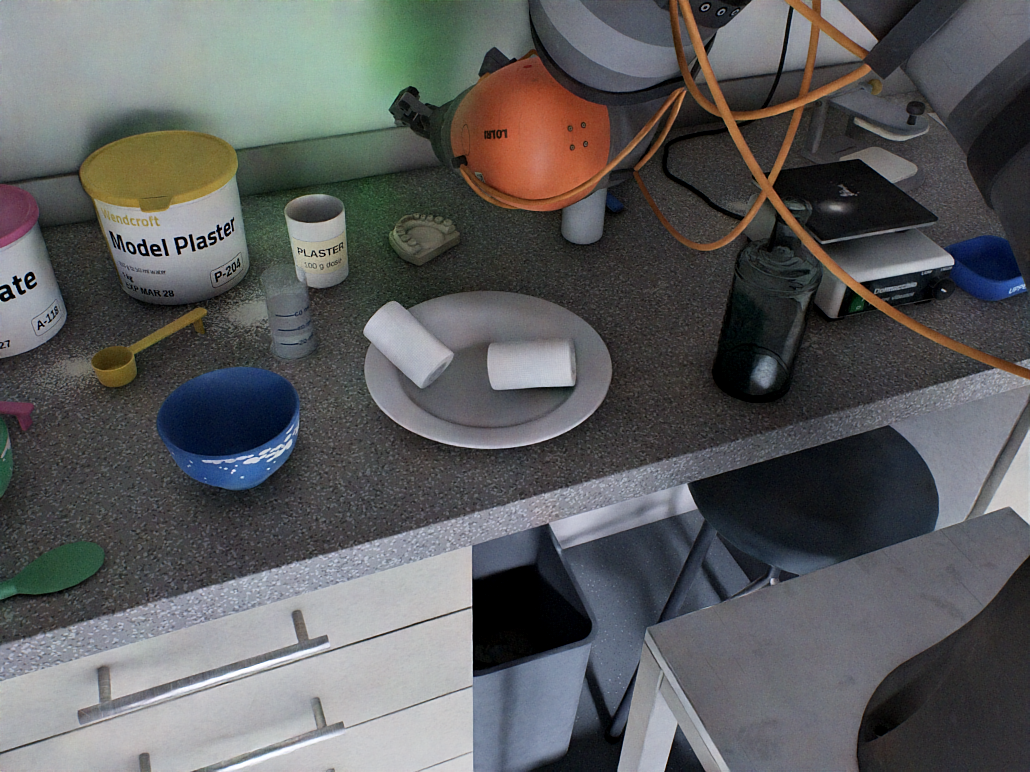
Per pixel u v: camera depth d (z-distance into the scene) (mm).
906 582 754
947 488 1247
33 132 1006
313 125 1120
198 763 886
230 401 787
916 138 1307
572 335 884
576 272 1020
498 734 1380
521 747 1437
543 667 1292
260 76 1060
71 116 1010
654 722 757
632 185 1179
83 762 819
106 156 934
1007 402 1118
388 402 799
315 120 1117
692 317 960
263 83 1066
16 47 949
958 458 1215
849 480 1127
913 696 621
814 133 1226
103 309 946
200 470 706
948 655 585
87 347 898
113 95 1013
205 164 926
